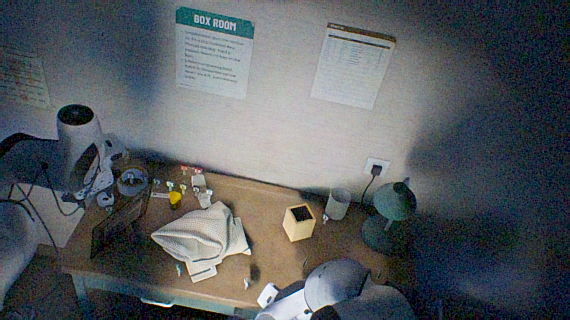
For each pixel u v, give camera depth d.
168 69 1.607
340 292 0.848
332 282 0.856
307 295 0.953
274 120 1.697
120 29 1.527
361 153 1.749
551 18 1.327
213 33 1.490
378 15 1.384
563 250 1.963
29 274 2.411
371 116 1.630
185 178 1.839
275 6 1.406
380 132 1.672
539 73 1.443
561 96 1.486
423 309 0.793
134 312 2.119
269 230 1.721
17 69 1.688
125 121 1.792
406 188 1.416
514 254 2.019
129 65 1.617
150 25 1.503
